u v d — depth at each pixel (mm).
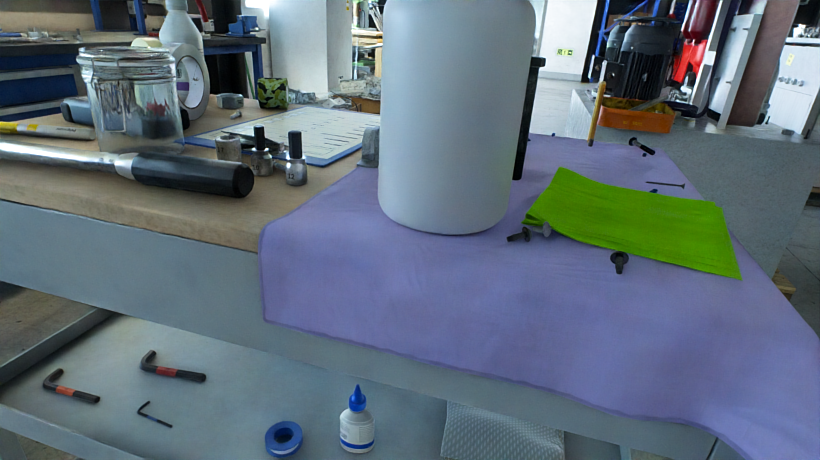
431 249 369
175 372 753
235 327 440
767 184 1795
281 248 380
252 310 425
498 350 355
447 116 349
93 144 588
